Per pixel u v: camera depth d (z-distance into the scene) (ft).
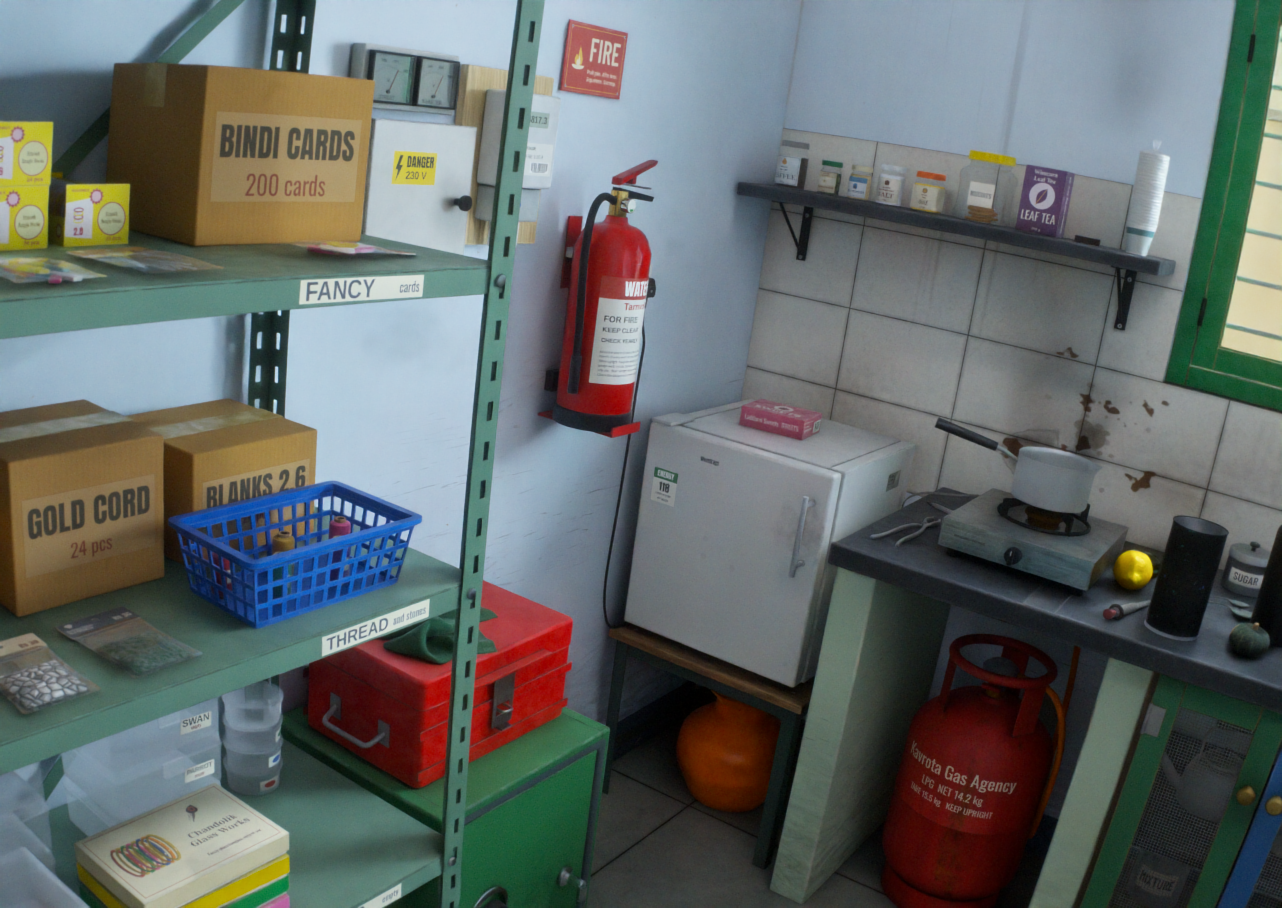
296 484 4.761
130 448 4.004
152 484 4.128
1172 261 7.314
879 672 7.743
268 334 5.258
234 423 4.702
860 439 8.402
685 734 8.937
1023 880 8.439
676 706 9.741
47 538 3.789
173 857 4.093
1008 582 6.819
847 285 8.860
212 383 5.161
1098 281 7.784
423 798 5.498
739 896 7.906
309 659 4.052
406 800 5.461
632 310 6.878
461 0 5.743
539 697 6.240
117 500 4.010
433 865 5.042
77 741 3.262
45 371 4.400
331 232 4.397
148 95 3.961
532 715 6.219
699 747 8.767
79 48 4.086
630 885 7.874
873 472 7.916
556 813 6.215
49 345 4.384
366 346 5.927
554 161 6.757
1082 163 7.684
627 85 7.122
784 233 9.075
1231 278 7.350
